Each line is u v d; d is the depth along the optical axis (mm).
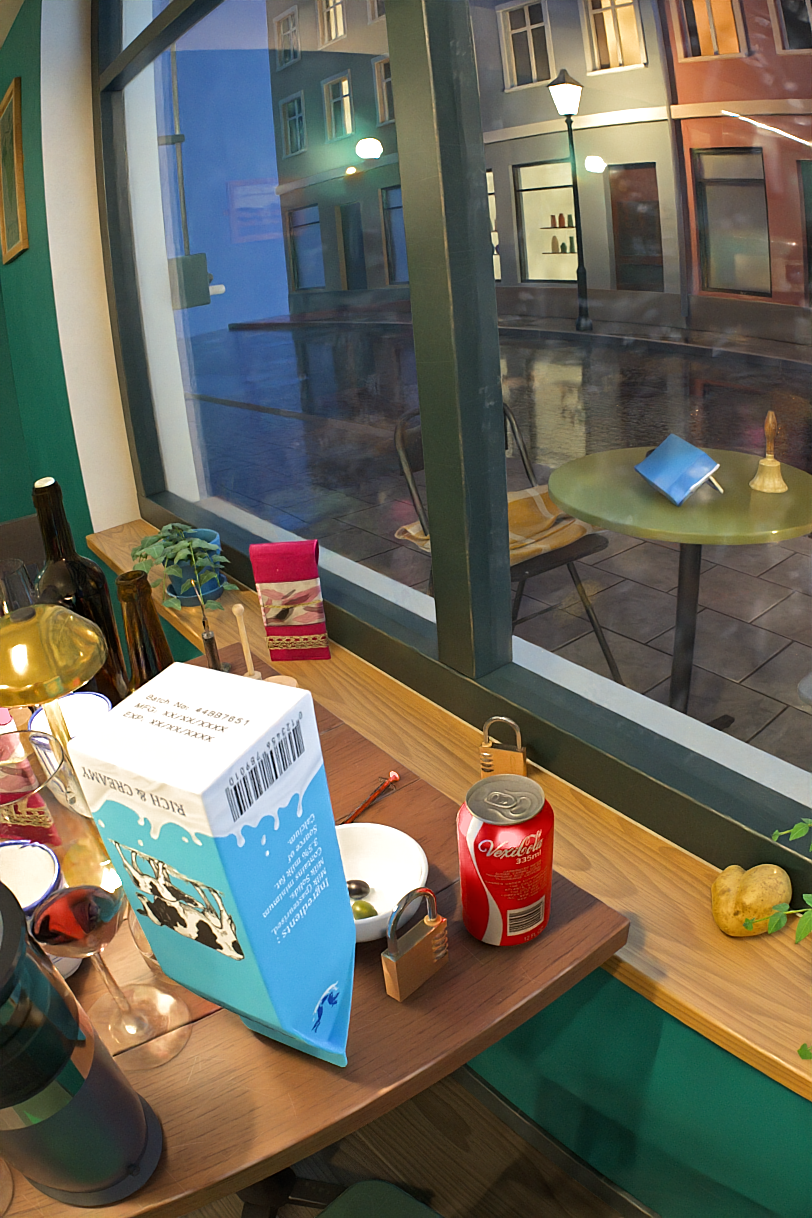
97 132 1464
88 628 518
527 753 908
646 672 2238
